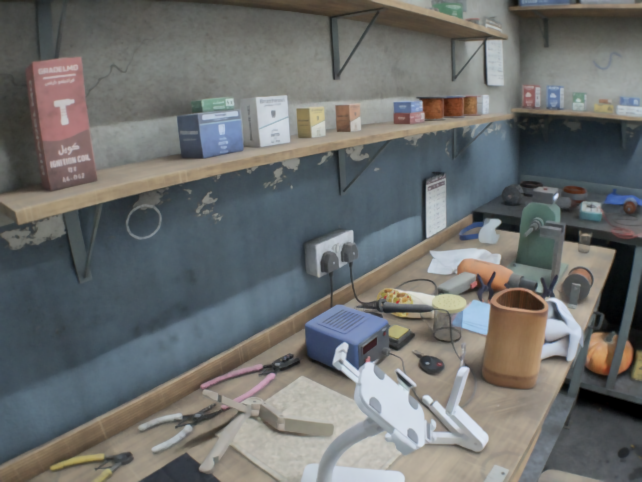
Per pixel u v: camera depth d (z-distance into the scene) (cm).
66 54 60.2
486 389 83.3
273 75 93.5
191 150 70.1
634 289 150.7
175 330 85.2
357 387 51.2
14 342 60.8
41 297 63.7
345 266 124.9
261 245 99.4
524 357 79.5
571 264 138.8
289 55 95.9
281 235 103.7
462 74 163.7
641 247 145.4
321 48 103.2
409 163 142.5
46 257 63.7
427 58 141.7
